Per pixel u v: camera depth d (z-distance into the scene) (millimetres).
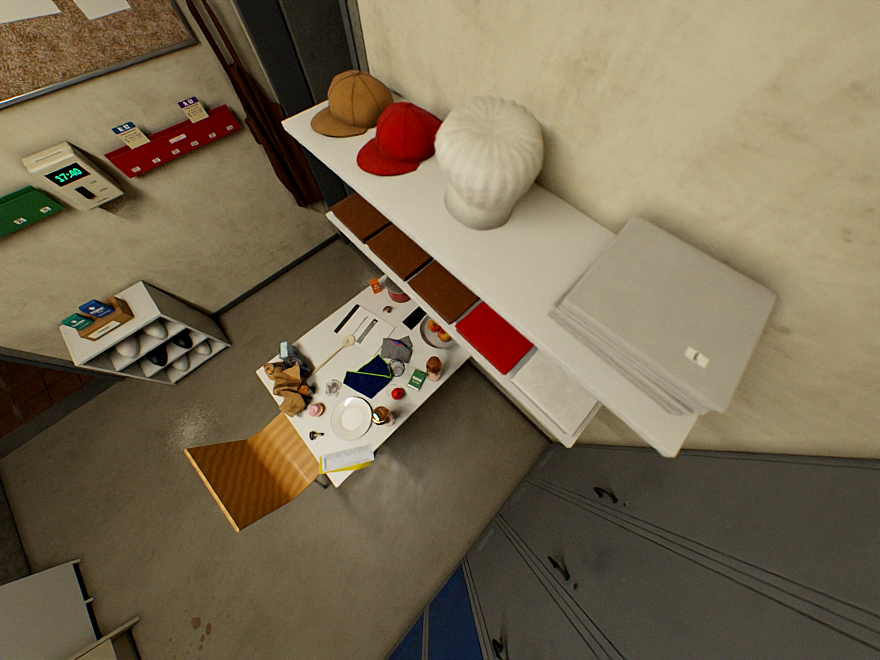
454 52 596
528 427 1926
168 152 1353
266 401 1981
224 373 2063
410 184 648
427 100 738
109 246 1471
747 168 388
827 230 370
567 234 589
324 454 1195
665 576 634
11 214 1143
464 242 577
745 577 519
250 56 1363
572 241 581
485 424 1931
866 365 429
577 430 738
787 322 468
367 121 714
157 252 1647
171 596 1535
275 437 1469
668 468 870
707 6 327
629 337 404
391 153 651
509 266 552
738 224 433
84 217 1332
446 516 1704
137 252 1577
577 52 443
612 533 852
